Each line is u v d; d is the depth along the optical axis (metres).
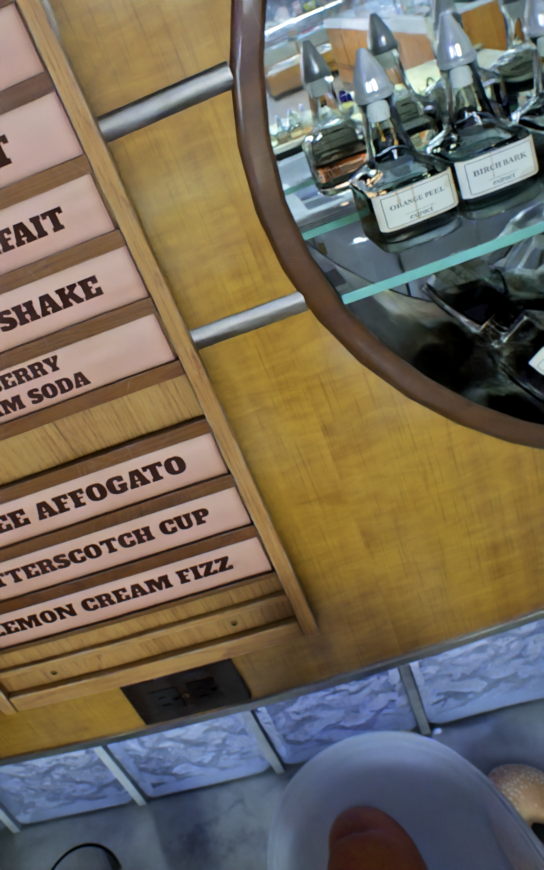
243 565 0.543
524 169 0.449
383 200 0.454
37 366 0.474
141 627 0.580
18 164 0.417
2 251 0.440
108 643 0.583
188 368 0.468
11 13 0.383
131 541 0.535
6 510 0.524
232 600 0.566
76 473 0.505
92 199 0.425
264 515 0.518
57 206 0.427
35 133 0.410
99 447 0.507
